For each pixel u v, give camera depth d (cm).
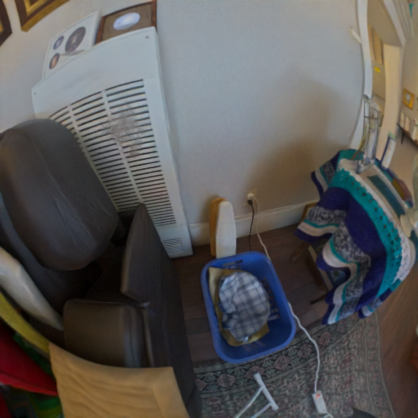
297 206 99.9
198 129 53.7
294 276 86.6
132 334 20.7
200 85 42.6
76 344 14.7
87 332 17.7
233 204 86.7
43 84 17.3
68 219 19.4
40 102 20.8
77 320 18.9
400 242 17.6
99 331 18.4
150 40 21.9
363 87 38.8
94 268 41.7
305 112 53.4
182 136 54.5
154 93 32.0
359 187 33.1
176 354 36.0
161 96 32.9
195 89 43.3
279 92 46.8
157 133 39.7
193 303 80.2
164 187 56.5
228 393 38.8
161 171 48.8
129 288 24.9
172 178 51.5
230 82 43.1
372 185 34.6
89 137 35.0
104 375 8.5
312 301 70.2
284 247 102.3
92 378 6.8
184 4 19.5
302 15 18.1
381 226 24.1
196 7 21.2
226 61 37.6
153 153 43.8
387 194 31.1
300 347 53.6
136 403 5.5
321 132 61.5
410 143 40.7
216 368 52.3
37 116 23.2
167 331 37.2
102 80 25.8
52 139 17.7
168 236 74.5
